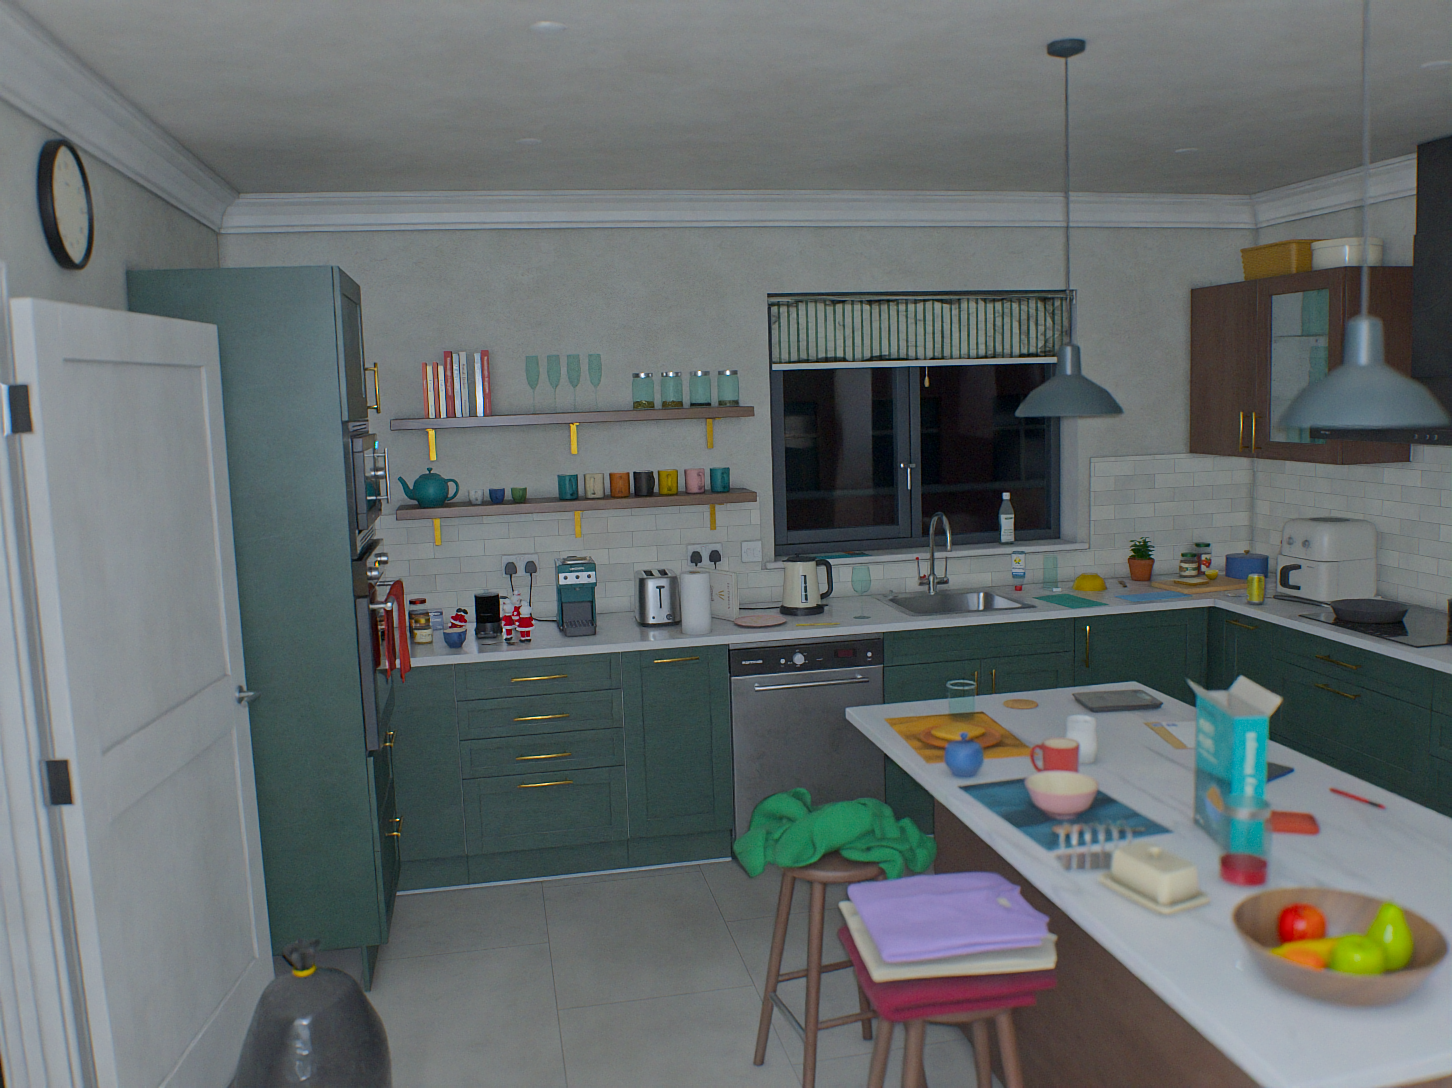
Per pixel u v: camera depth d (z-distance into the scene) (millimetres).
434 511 4439
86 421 2489
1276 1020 1592
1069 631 4631
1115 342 5160
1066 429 5271
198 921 2956
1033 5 2450
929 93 3190
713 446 4860
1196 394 5205
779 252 4822
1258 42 2743
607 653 4278
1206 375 5122
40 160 2576
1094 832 2301
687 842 4487
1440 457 4253
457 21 2439
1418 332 4034
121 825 2572
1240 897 1985
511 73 2856
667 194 4602
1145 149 4035
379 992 3569
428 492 4466
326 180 4121
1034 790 2374
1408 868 2063
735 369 4841
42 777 2359
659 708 4347
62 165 2677
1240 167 4412
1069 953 2583
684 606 4359
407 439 4617
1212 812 2238
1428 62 2924
